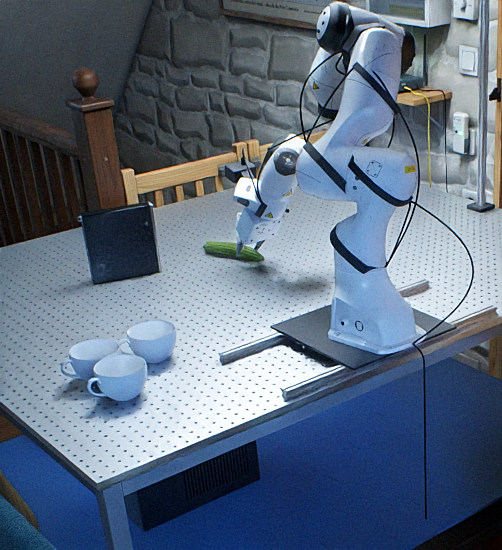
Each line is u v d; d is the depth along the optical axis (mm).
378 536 2542
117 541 1857
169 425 1936
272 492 2727
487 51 2780
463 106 3307
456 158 3416
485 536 2918
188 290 2519
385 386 3236
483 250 2705
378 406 3123
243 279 2572
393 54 2054
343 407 3124
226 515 2640
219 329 2312
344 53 2097
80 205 5726
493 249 2709
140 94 4872
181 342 2257
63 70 4606
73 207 3353
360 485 2745
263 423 1987
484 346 3646
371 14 2132
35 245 2835
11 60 4359
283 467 2834
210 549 2515
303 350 2205
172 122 4739
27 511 1784
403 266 2620
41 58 4451
